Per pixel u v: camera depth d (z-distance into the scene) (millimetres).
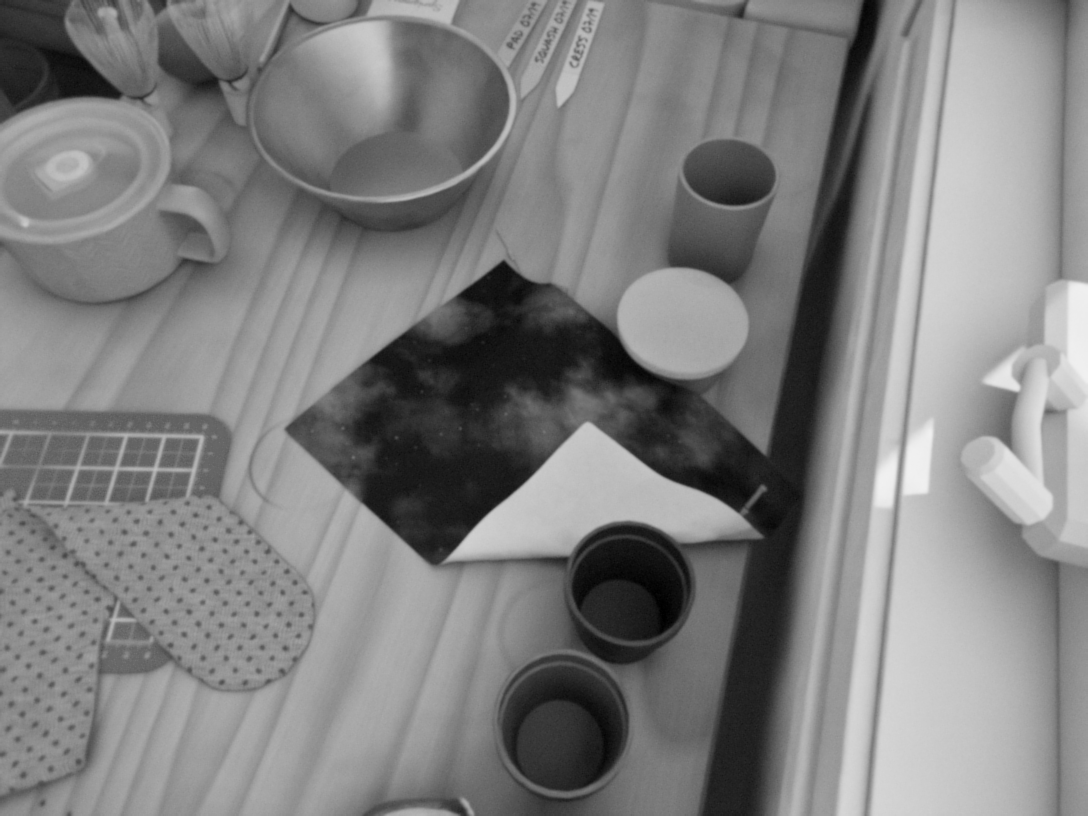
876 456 394
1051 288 370
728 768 643
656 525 555
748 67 813
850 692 341
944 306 427
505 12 851
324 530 582
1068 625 341
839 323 662
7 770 496
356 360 649
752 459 607
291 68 703
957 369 409
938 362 411
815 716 371
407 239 708
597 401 621
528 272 692
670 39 832
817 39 833
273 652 538
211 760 511
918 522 370
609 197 732
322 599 558
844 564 401
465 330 661
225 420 623
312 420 622
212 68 714
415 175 740
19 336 658
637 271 693
